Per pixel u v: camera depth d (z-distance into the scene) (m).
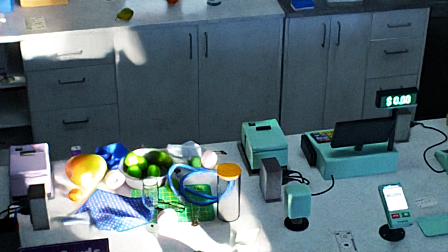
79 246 2.708
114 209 3.071
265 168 3.078
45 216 2.961
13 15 4.371
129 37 4.319
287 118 4.787
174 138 4.701
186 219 3.027
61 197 3.131
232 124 4.731
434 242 2.931
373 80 4.771
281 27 4.470
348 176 3.241
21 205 2.954
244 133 3.324
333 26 4.531
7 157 4.642
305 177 3.252
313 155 3.290
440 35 4.711
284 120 4.790
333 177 3.214
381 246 2.913
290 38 4.516
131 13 4.294
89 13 4.393
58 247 2.692
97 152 3.268
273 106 4.724
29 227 2.982
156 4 4.491
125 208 3.076
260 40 4.485
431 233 2.966
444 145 3.444
